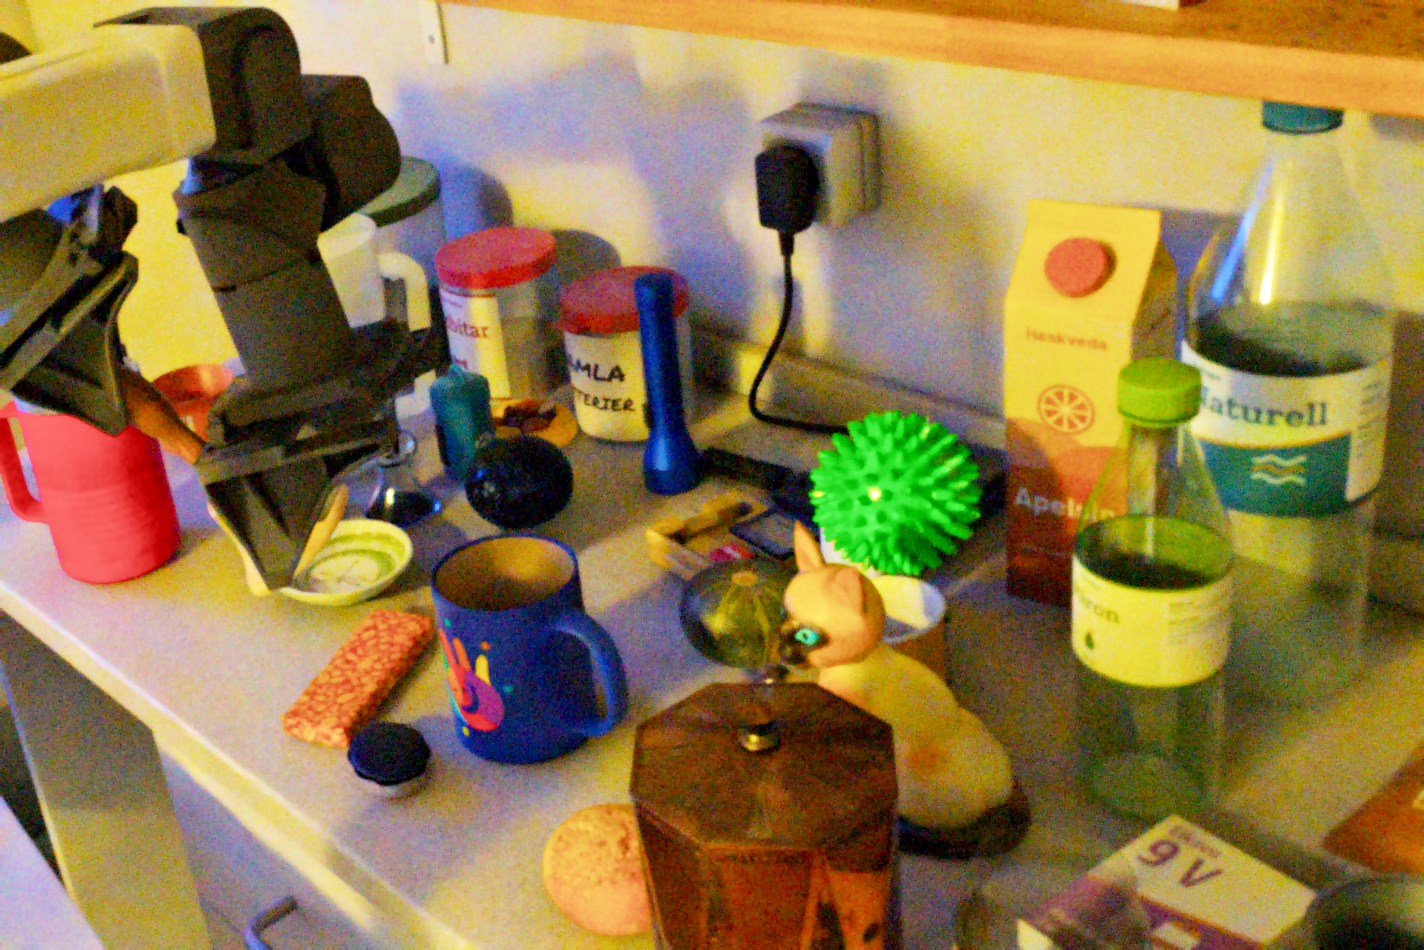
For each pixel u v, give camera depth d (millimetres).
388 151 856
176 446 952
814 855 650
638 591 1064
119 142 715
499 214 1468
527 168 1412
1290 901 732
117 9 1887
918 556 890
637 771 703
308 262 811
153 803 1565
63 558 1183
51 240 864
